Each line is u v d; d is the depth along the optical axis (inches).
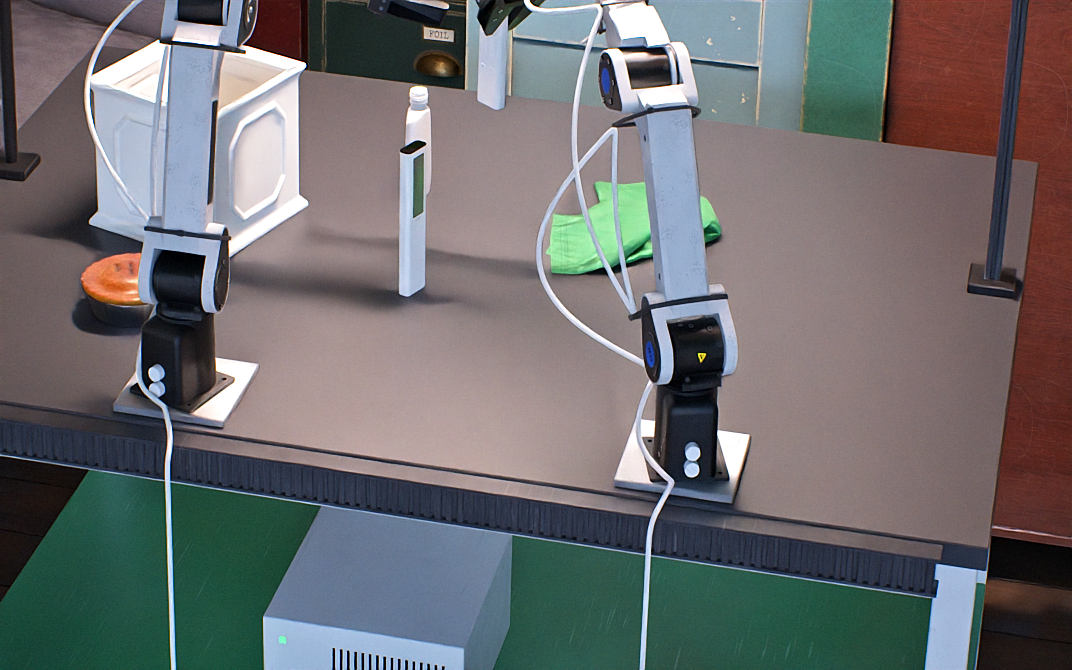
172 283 125.76
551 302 137.90
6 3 144.73
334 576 150.17
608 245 141.94
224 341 133.38
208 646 154.56
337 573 150.43
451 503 123.36
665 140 121.80
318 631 146.30
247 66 144.26
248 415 127.47
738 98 171.31
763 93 170.53
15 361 131.02
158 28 203.44
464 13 224.23
